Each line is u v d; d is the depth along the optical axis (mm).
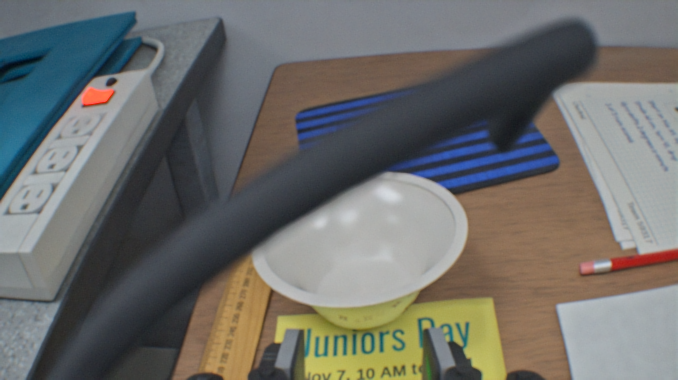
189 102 523
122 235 387
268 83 676
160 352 768
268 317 366
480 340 323
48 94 451
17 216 318
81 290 329
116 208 381
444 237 330
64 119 410
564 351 305
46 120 421
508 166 444
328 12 622
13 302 314
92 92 424
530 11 589
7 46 583
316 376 325
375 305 298
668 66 537
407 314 348
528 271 358
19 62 583
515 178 431
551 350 308
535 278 353
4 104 454
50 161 363
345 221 381
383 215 377
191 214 684
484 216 406
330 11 621
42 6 647
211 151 735
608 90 508
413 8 607
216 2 629
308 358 336
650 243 348
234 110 700
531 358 307
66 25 592
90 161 360
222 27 623
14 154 380
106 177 381
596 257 355
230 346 347
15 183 349
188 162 645
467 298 351
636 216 371
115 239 377
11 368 273
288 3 621
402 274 363
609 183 405
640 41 581
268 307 373
